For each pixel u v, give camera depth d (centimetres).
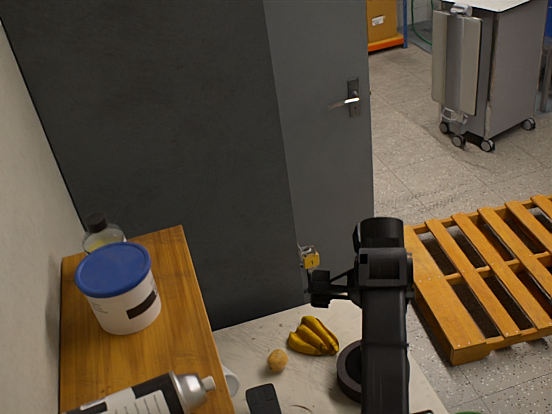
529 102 330.3
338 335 127.0
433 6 524.1
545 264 244.5
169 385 57.7
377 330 64.8
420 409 107.6
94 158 109.2
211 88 106.3
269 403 108.3
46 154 100.7
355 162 215.1
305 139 205.6
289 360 123.9
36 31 93.6
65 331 75.3
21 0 90.3
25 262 69.6
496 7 285.1
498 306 222.4
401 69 449.2
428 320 235.7
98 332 74.0
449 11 310.2
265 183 120.9
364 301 67.6
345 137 208.0
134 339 71.8
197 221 122.7
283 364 120.1
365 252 71.0
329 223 229.9
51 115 102.5
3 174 70.5
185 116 108.4
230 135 112.7
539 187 295.4
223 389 62.9
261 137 114.4
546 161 313.0
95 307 70.5
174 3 96.0
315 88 194.6
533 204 273.7
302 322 131.0
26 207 77.3
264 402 108.7
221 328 142.7
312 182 216.9
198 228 123.8
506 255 257.2
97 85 101.3
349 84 195.4
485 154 330.1
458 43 300.5
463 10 291.3
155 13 96.2
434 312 226.8
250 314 142.1
